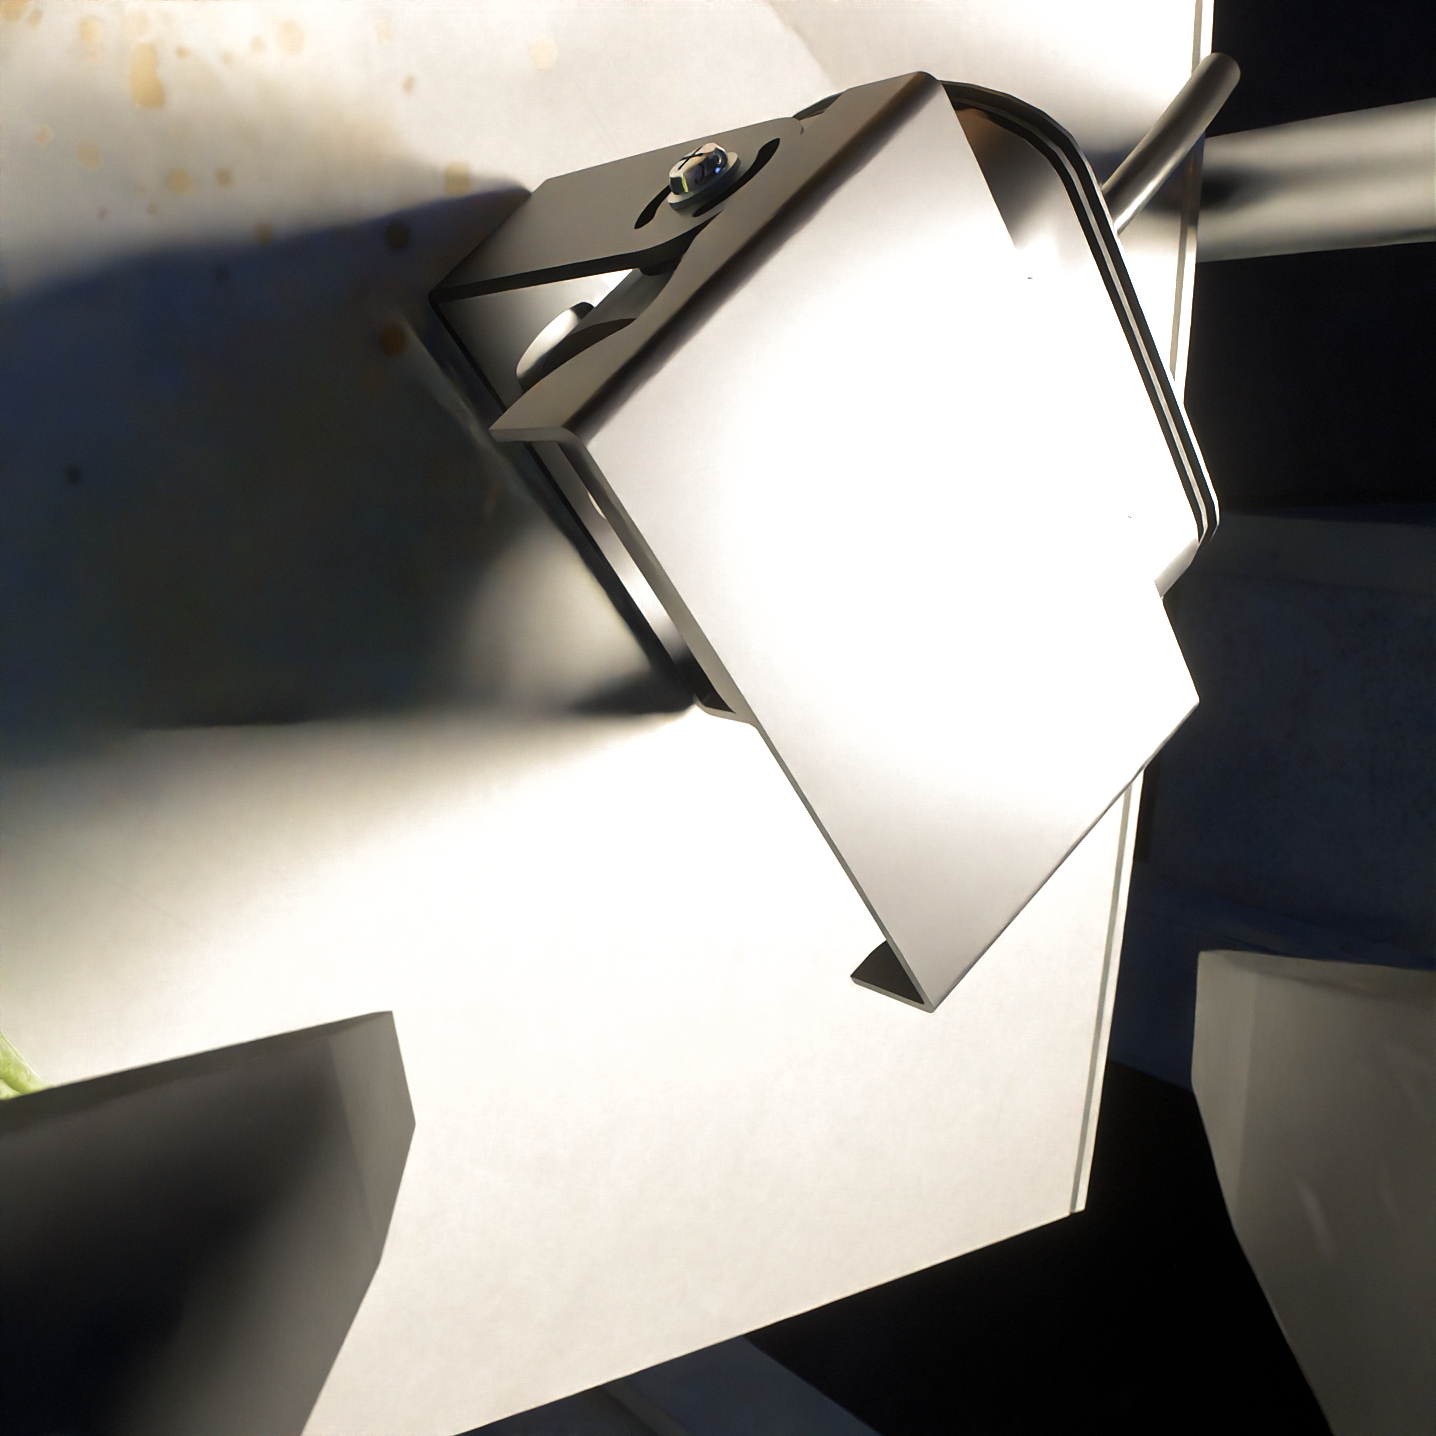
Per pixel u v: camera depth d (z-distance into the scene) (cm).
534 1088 27.2
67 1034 22.9
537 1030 26.8
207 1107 9.2
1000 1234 34.8
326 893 24.0
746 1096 29.6
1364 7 140.5
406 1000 25.4
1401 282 156.1
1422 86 147.8
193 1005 23.7
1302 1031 8.5
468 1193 27.4
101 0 18.1
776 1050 29.6
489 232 21.4
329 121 19.9
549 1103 27.5
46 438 19.8
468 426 22.3
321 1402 27.5
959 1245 34.3
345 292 20.8
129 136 18.8
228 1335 9.5
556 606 24.1
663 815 26.4
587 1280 29.4
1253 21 134.9
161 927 23.0
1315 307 151.4
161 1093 8.7
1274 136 26.2
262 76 19.3
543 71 20.9
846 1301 170.9
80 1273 8.0
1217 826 145.2
